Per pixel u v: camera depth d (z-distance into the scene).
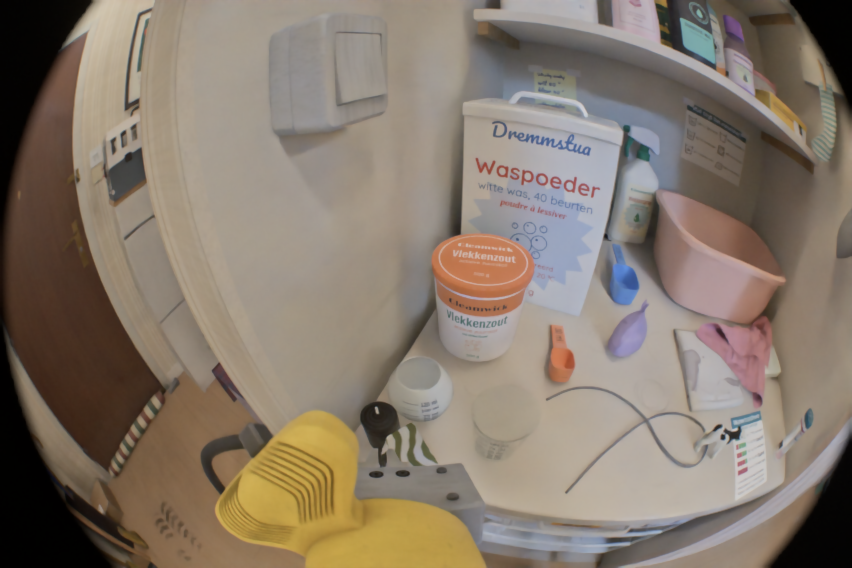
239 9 0.092
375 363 0.377
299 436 0.083
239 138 0.142
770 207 0.385
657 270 0.547
